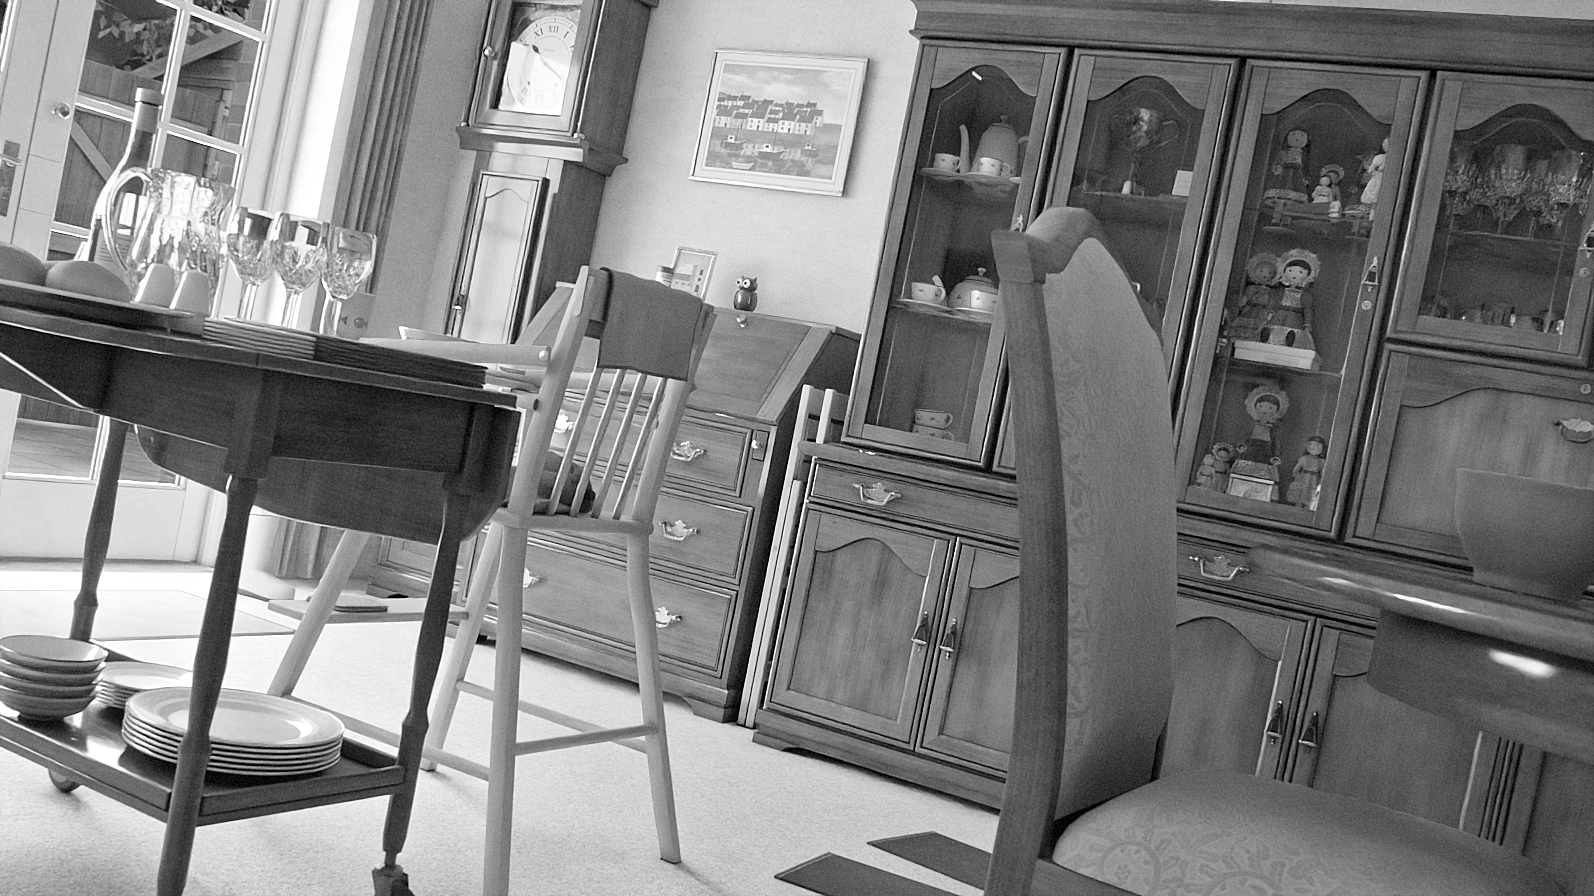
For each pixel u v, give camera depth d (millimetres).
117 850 2123
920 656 3473
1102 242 1619
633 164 4662
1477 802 2904
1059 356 1417
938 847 3006
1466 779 2923
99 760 1746
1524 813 2864
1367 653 3022
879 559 3547
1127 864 1334
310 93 4594
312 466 2179
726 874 2584
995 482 3387
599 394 4080
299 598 4378
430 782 2782
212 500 4571
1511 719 1152
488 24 4980
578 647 4031
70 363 1742
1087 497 1421
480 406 1976
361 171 4529
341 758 2041
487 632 4187
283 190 4589
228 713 1994
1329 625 3058
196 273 1737
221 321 1679
